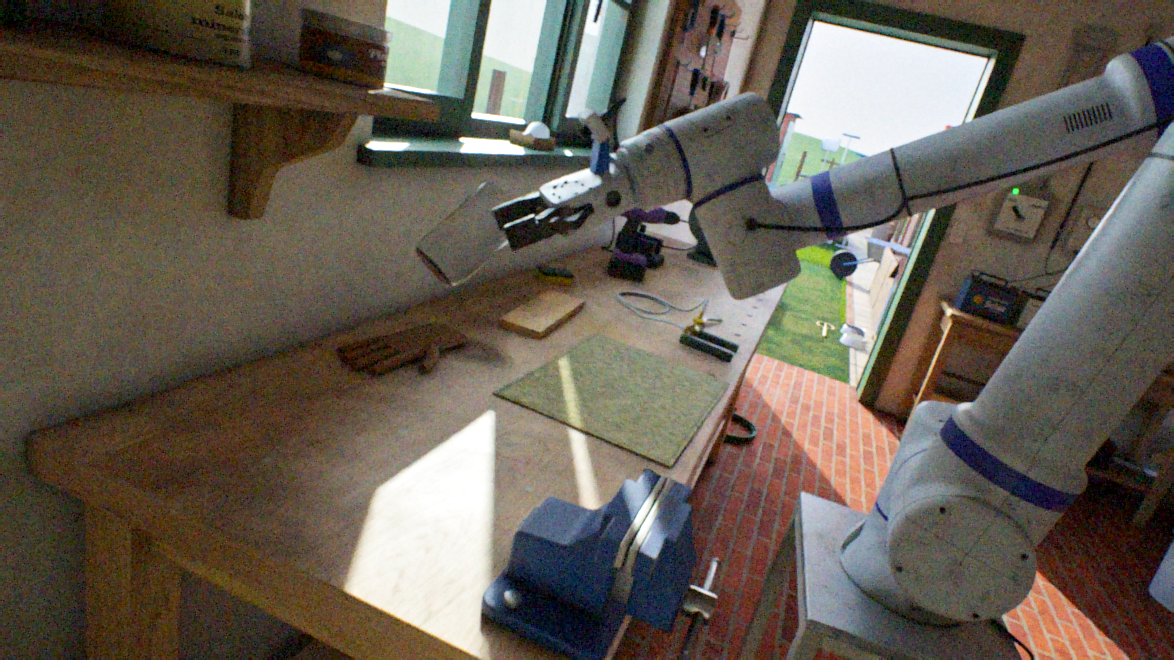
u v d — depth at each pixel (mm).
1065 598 2627
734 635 1975
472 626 619
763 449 3217
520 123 1802
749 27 3559
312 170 976
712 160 834
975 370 3943
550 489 861
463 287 1527
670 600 618
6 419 692
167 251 801
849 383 4537
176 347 857
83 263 713
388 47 825
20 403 700
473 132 1597
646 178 821
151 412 804
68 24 618
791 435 3458
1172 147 671
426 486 801
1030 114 822
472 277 1552
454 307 1405
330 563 648
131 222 748
